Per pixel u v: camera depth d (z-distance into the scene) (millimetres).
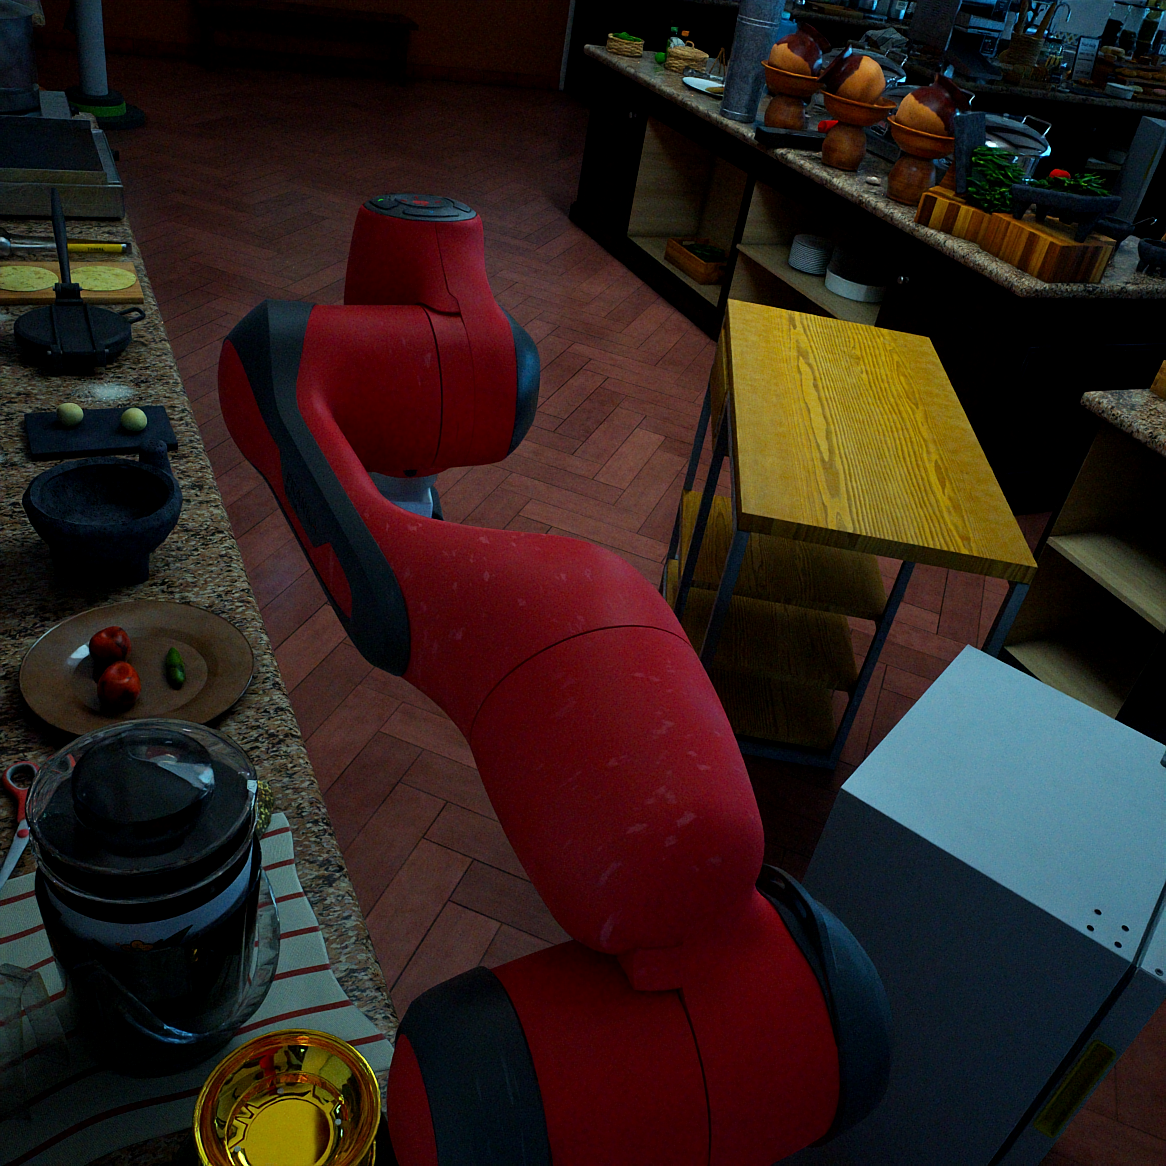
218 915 881
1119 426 2650
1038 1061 1454
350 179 6285
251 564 3118
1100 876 1425
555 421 4180
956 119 3661
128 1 7733
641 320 5209
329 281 4959
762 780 2740
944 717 1647
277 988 1048
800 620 2887
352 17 8066
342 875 1173
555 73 9298
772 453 1986
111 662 1343
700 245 5530
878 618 2571
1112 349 3880
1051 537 2932
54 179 2514
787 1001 443
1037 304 3561
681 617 2586
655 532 3634
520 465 3853
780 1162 1867
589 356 4749
